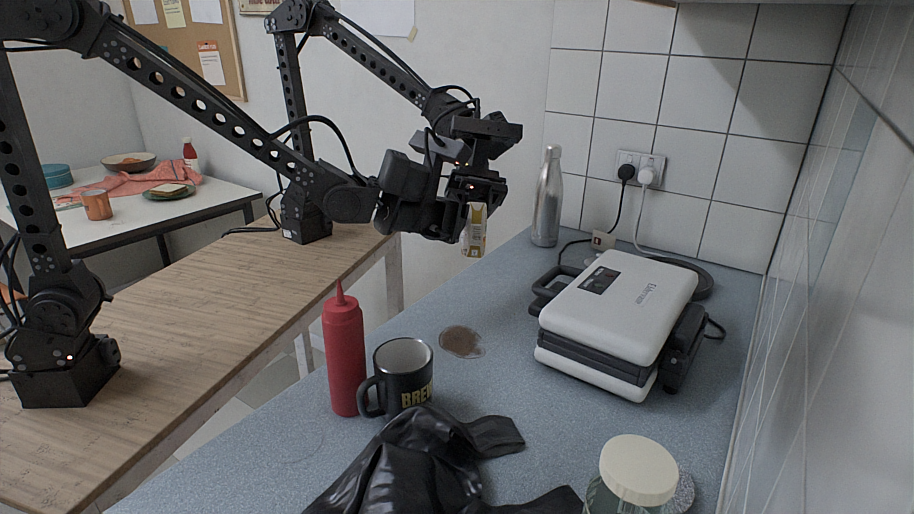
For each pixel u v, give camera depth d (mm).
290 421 665
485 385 744
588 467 609
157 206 1856
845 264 289
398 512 457
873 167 290
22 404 692
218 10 1818
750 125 1015
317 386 731
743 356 827
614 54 1113
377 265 1847
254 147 680
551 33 1184
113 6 2241
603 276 838
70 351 674
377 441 608
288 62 1079
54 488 579
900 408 147
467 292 1002
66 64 2180
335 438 640
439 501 533
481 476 593
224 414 1881
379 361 671
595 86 1163
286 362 2181
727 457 625
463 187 892
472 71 1338
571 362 738
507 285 1033
